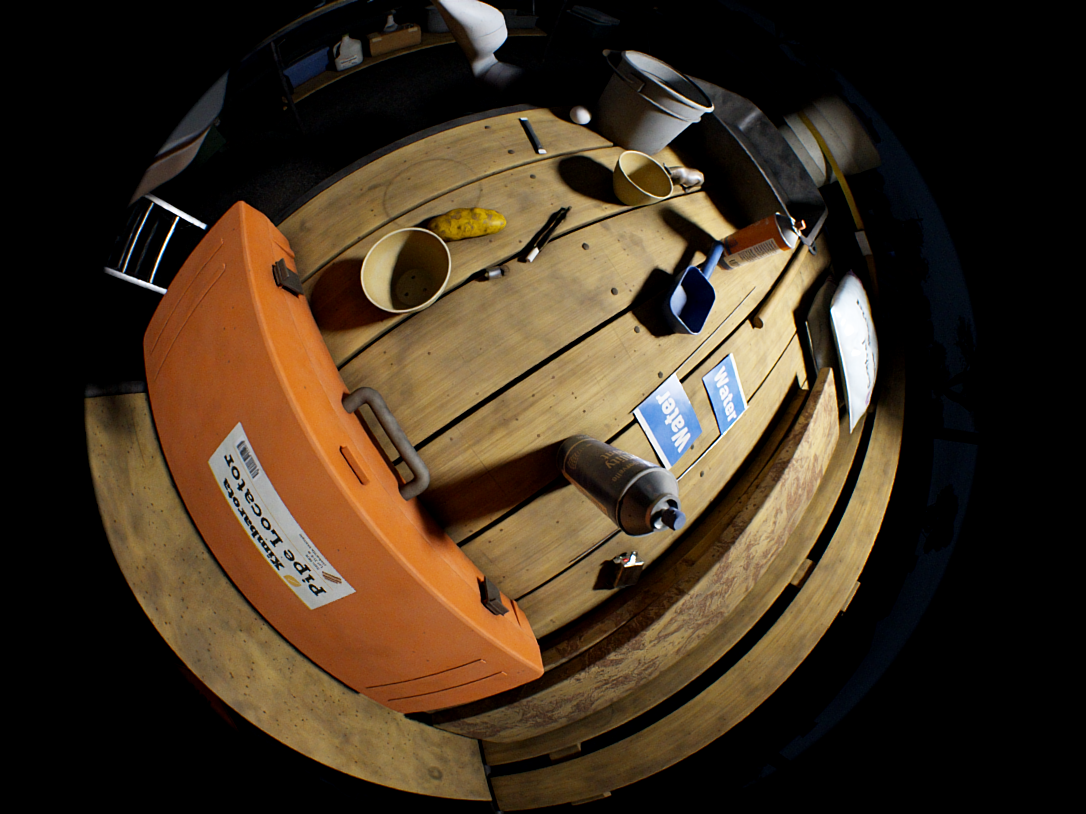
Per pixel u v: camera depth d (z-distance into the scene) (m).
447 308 0.332
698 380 0.427
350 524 0.192
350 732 0.128
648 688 0.336
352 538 0.192
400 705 0.200
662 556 0.436
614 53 0.199
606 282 0.380
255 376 0.164
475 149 0.321
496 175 0.332
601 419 0.387
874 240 1.088
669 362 0.410
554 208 0.355
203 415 0.144
